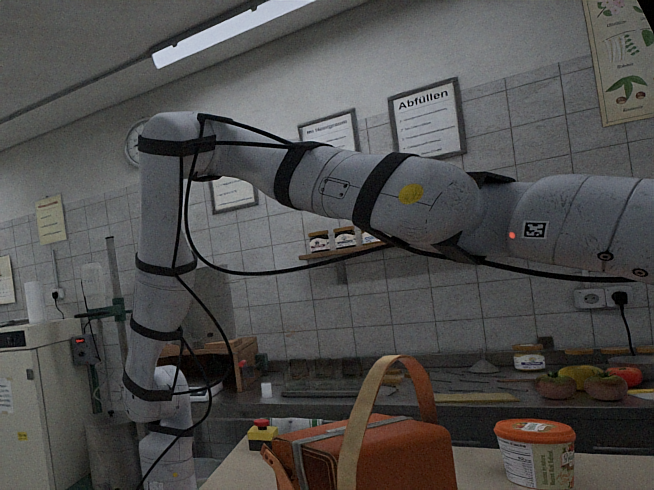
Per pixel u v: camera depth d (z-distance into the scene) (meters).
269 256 2.460
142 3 1.915
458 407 1.538
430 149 2.046
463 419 1.549
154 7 1.953
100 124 2.957
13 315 3.509
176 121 0.625
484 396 1.580
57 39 2.092
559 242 0.357
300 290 2.390
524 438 0.937
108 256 2.884
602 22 1.721
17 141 3.293
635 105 1.695
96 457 2.596
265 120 2.413
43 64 2.293
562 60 1.802
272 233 2.442
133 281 2.924
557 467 0.919
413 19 2.044
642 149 1.700
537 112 1.855
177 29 2.141
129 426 2.551
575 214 0.347
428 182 0.405
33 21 1.937
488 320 1.991
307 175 0.503
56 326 2.916
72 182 3.114
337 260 0.507
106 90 2.674
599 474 0.962
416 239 0.429
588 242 0.345
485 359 1.991
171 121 0.626
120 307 2.836
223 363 2.482
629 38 1.680
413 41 2.051
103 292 2.639
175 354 2.285
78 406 3.020
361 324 2.251
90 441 2.624
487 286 1.983
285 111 2.357
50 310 3.310
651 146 1.684
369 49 2.141
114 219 2.961
